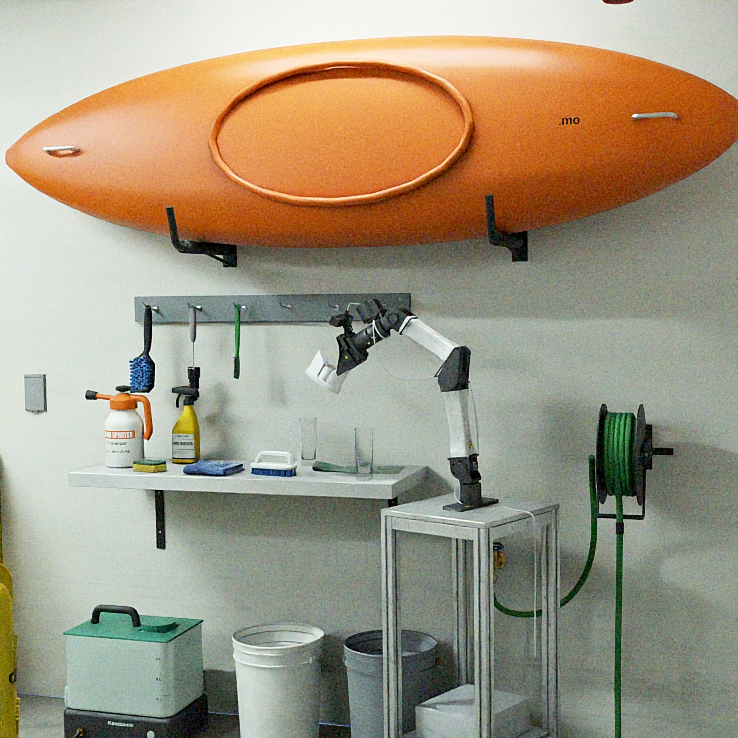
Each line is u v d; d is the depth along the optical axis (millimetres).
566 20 3862
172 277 4336
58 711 4437
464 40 3691
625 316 3868
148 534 4434
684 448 3840
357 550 4194
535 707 4041
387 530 3643
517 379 3986
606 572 3940
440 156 3641
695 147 3462
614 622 3943
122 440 4124
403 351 4096
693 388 3819
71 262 4454
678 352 3826
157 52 4295
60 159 4104
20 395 4557
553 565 3702
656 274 3830
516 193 3588
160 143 3954
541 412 3969
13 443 4580
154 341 4374
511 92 3586
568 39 3864
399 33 4028
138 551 4451
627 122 3492
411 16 4012
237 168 3858
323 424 4200
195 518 4372
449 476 4077
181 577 4405
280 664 3928
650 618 3907
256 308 4225
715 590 3840
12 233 4521
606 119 3506
